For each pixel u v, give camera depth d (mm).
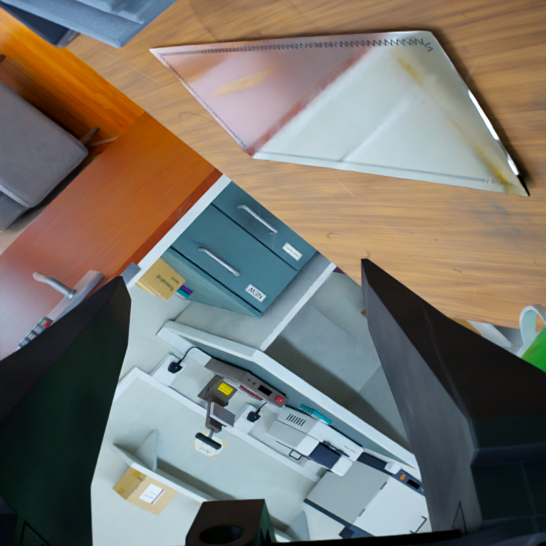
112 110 3365
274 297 2119
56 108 3819
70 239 1796
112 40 200
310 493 2876
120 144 2297
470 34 357
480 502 102
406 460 2359
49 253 1838
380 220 651
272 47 465
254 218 2062
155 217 1456
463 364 124
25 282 1786
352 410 2933
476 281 656
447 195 537
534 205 478
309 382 2872
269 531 121
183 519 2705
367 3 379
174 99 650
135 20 193
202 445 2709
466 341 132
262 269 2091
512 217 511
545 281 574
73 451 145
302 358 2844
